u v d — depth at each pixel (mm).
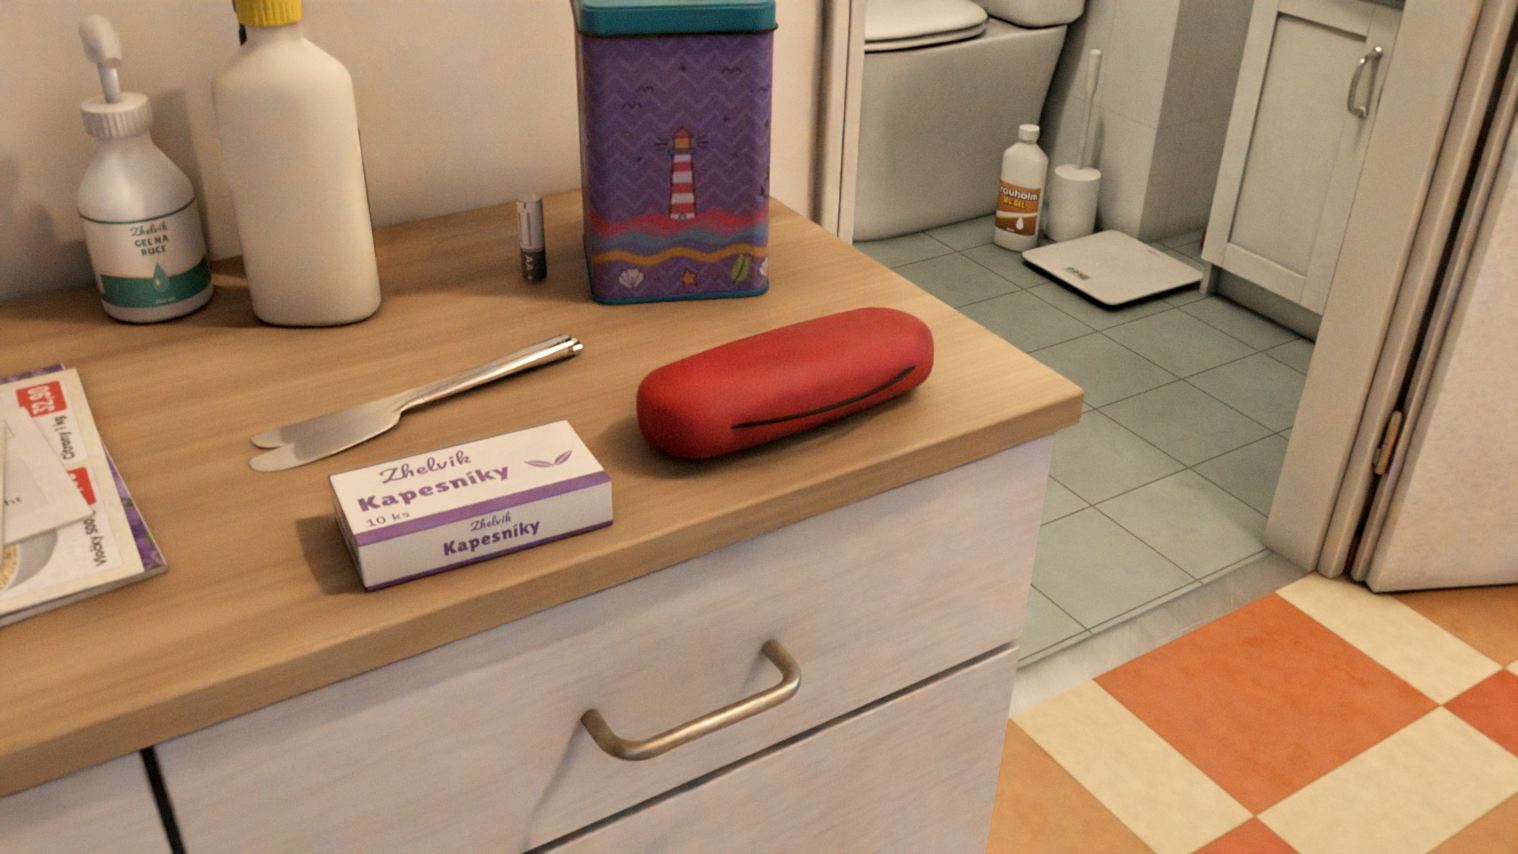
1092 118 2707
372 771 541
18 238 721
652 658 598
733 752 661
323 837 543
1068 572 1759
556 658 567
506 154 854
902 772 751
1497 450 1620
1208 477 1964
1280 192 2285
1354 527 1722
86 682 469
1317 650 1632
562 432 575
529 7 817
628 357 685
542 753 589
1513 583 1755
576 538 549
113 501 556
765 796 692
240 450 602
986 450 645
